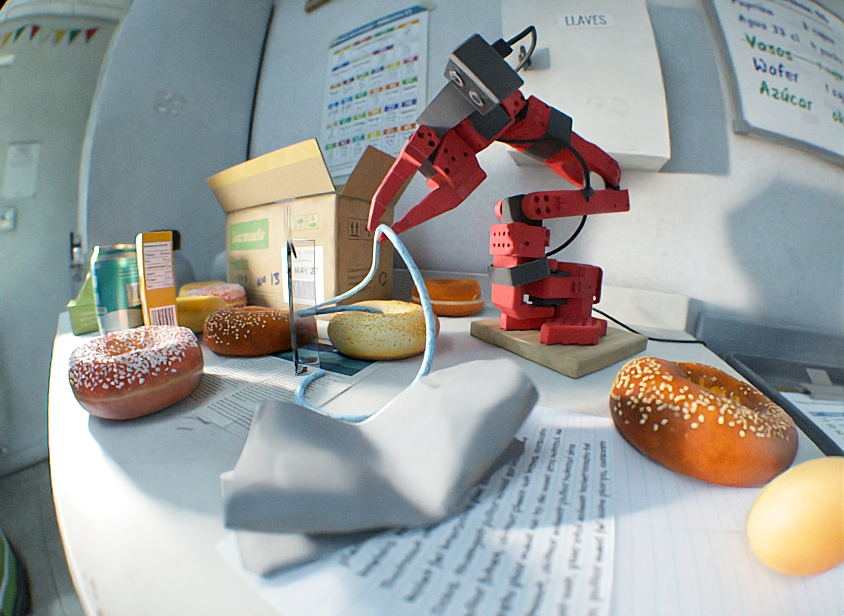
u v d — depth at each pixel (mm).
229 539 74
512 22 350
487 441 105
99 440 99
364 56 563
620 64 303
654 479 106
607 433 148
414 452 120
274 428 120
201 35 503
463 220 549
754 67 234
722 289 367
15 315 626
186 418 141
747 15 194
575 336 255
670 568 62
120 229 493
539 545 83
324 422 140
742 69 249
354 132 612
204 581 56
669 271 407
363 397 193
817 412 161
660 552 69
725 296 366
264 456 97
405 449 125
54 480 61
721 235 354
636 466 117
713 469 87
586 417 167
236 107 700
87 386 102
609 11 280
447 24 471
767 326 319
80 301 252
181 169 608
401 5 498
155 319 220
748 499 77
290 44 661
